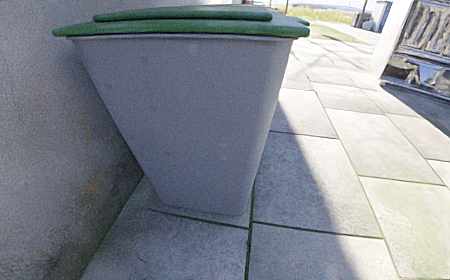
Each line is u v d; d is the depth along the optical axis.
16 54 0.227
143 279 0.391
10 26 0.212
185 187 0.446
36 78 0.262
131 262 0.419
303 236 0.473
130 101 0.285
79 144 0.363
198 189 0.443
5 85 0.220
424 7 0.963
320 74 1.508
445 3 0.892
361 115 0.980
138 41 0.216
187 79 0.243
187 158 0.364
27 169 0.265
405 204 0.535
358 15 5.304
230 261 0.427
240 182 0.392
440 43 1.013
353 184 0.606
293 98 1.125
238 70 0.224
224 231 0.486
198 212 0.529
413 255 0.413
